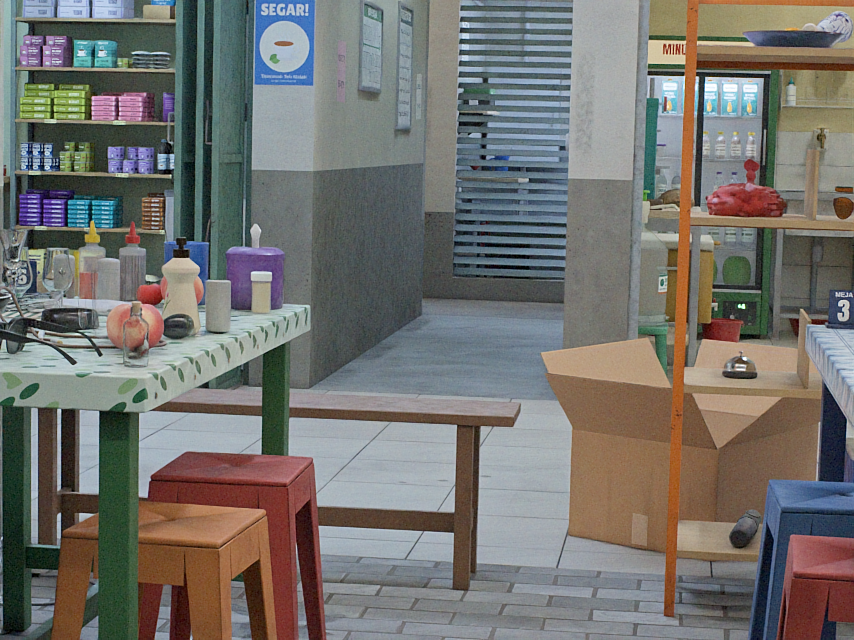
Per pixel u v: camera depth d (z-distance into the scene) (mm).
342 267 8430
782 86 10587
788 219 4076
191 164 7526
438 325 10535
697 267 8157
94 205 10933
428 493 5553
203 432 6576
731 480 4766
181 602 3725
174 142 7318
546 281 12173
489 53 12123
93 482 5589
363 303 9037
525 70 14834
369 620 4079
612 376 5249
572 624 4090
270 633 3119
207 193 7487
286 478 3401
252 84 7698
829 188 10606
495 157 13486
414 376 8262
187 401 4406
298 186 7678
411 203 10526
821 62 4296
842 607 2747
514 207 12209
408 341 9671
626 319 7536
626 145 7465
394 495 5508
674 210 8208
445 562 4664
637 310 7551
